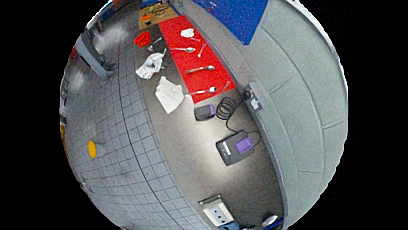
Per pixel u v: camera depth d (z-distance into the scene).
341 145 0.088
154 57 0.730
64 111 1.367
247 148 0.572
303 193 0.308
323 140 0.226
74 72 1.813
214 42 0.765
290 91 0.359
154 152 1.450
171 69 0.770
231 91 0.745
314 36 0.131
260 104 0.525
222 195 0.569
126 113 1.568
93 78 1.722
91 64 1.125
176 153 0.630
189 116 0.690
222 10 0.425
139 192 1.250
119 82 1.704
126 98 1.631
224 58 0.744
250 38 0.418
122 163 1.355
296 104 0.349
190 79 0.753
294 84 0.325
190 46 0.835
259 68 0.482
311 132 0.294
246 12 0.312
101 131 1.451
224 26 0.550
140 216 1.075
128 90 1.670
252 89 0.542
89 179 1.075
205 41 0.857
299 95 0.319
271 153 0.615
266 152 0.649
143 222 1.024
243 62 0.580
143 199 1.218
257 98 0.531
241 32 0.457
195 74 0.765
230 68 0.723
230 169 0.618
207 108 0.643
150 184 1.313
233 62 0.675
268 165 0.626
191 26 0.916
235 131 0.672
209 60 0.802
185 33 0.856
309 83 0.252
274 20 0.249
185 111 0.697
